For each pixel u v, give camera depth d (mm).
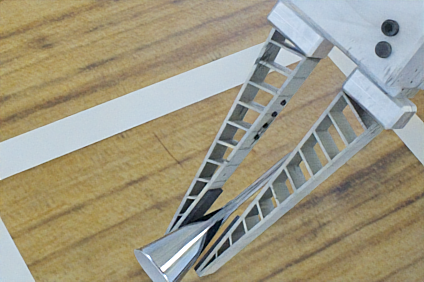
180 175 689
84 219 657
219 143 376
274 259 648
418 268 651
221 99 742
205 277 634
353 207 683
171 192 679
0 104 720
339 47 313
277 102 359
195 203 381
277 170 390
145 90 741
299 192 348
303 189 347
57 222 653
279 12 352
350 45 309
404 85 312
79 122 714
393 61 298
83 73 748
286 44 360
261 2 823
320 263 648
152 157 698
